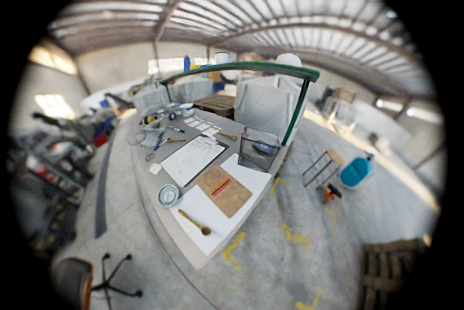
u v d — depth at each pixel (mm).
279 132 1027
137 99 1163
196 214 279
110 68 4225
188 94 1934
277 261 575
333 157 761
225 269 559
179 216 267
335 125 3740
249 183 370
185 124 734
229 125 709
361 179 764
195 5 2542
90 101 3165
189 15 3566
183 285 404
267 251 668
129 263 409
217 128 673
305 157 1661
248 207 301
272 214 965
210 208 297
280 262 562
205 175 393
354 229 538
